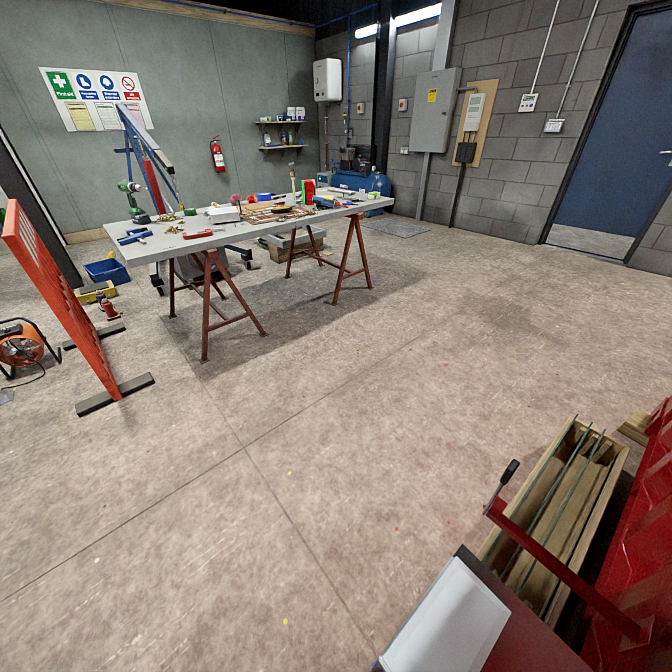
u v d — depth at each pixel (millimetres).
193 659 872
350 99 4855
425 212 4602
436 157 4137
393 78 4165
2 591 1013
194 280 3047
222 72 4336
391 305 2536
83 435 1525
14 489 1302
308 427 1532
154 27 3701
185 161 4530
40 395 1764
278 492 1264
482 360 1928
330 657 869
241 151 4970
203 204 4958
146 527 1165
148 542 1123
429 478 1298
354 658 867
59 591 1009
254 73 4596
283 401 1681
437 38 3493
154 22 3682
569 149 3048
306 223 1972
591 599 604
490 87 3341
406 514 1181
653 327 2183
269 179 5486
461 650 329
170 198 4614
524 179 3446
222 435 1505
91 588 1014
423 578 1015
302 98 5221
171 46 3874
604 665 680
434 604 361
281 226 1863
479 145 3652
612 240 3175
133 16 3551
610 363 1876
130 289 2910
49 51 3274
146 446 1463
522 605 379
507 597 386
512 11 2975
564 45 2793
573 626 910
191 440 1485
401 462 1363
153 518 1191
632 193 2929
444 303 2542
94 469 1370
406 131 4327
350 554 1076
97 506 1235
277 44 4620
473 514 1176
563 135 3042
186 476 1332
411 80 3992
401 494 1245
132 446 1465
